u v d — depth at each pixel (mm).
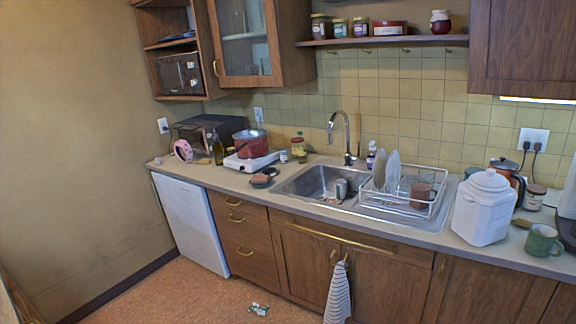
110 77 1712
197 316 1747
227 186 1564
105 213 1812
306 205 1315
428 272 1081
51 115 1471
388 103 1505
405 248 1102
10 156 1335
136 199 1991
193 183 1765
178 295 1927
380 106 1536
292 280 1628
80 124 1611
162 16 1891
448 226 1053
